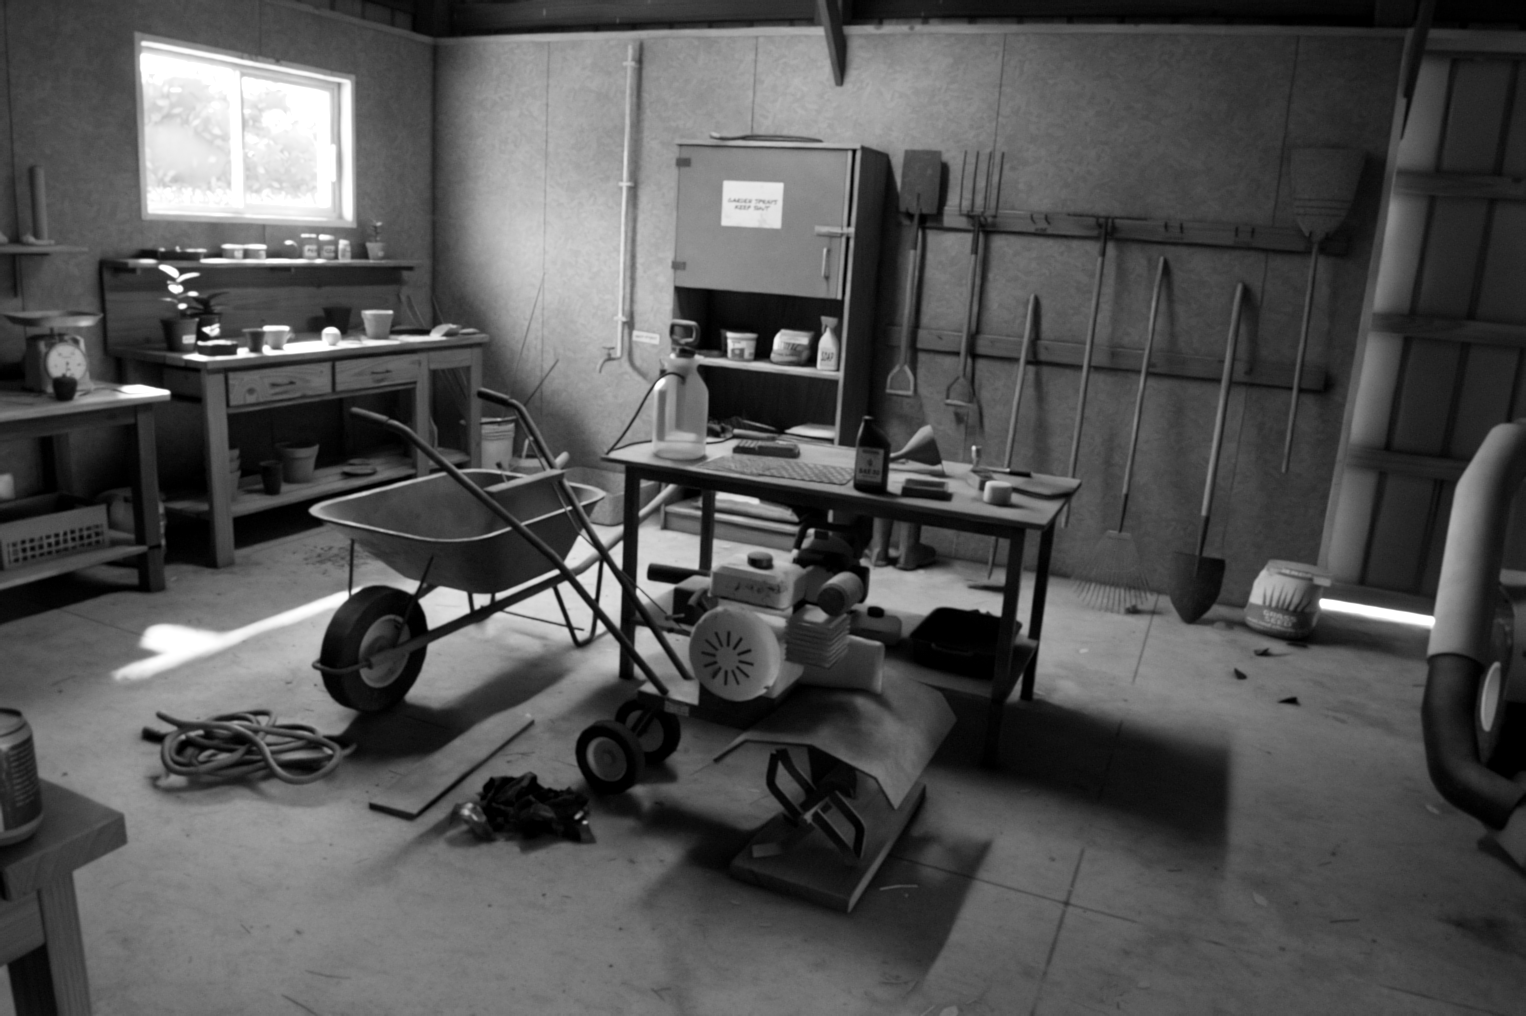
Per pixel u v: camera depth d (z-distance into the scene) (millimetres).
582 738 2861
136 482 4020
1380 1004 2175
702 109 5398
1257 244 4486
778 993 2134
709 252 5097
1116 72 4595
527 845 2599
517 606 4253
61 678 3307
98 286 4391
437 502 3806
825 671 2768
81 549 3925
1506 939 2411
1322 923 2456
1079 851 2724
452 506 3867
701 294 5484
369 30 5516
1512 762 3054
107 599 4012
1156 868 2662
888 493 3148
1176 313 4691
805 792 2626
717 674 2622
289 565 4560
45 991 1071
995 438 5126
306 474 5057
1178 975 2250
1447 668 2942
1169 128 4555
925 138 4982
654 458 3432
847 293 4862
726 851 2633
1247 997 2187
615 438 5980
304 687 3384
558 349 6019
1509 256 4363
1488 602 3004
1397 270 4546
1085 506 5016
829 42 4917
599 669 3692
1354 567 4846
